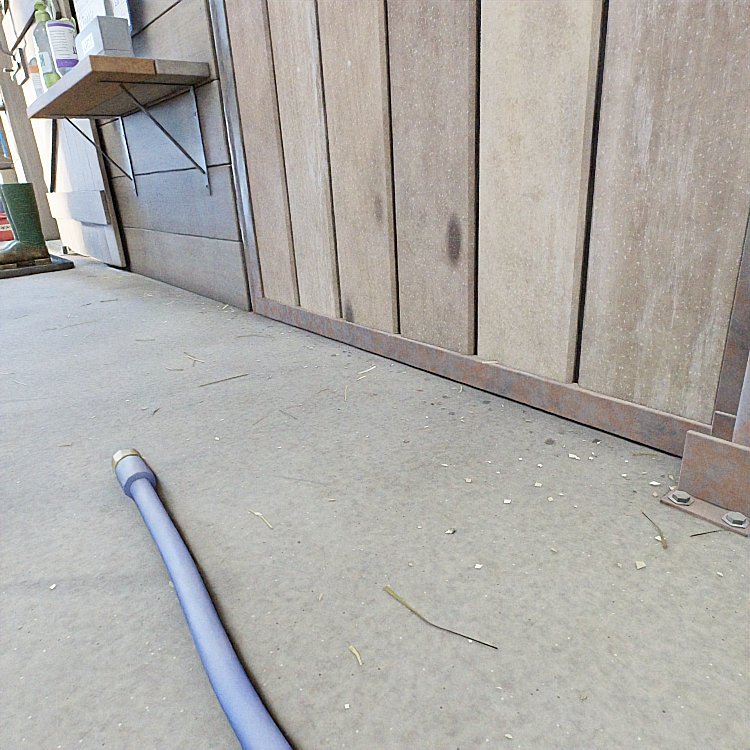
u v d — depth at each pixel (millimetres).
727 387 572
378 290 1004
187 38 1320
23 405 919
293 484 633
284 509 587
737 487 519
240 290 1468
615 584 456
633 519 536
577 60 609
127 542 549
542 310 734
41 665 412
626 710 352
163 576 498
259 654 410
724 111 514
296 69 1019
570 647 400
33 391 981
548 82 642
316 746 342
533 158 684
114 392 952
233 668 374
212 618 418
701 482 545
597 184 629
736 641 396
